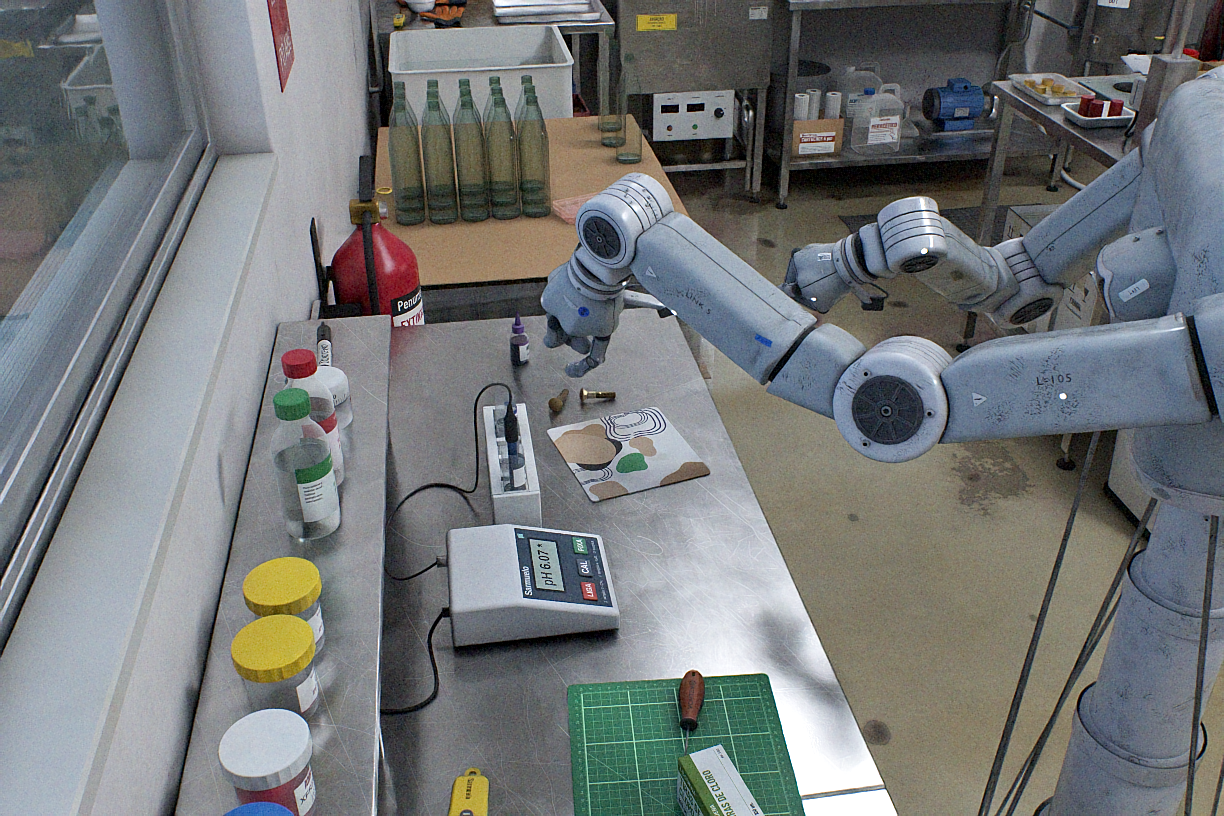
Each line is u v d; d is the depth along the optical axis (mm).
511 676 1237
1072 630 2594
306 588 948
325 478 1097
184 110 1526
